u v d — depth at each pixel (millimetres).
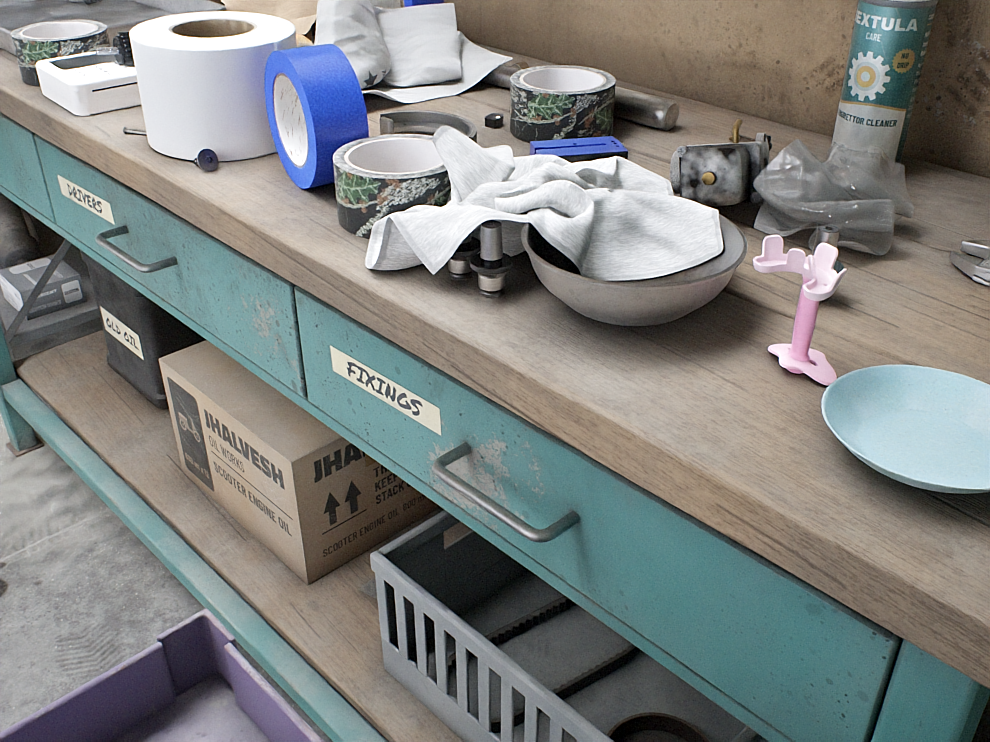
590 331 656
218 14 984
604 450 586
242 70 892
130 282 1135
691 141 984
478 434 718
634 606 658
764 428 561
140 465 1621
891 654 512
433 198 767
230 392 1409
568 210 703
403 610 1151
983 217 822
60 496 1833
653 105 1001
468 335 651
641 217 726
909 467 523
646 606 648
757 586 565
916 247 770
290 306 860
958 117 912
